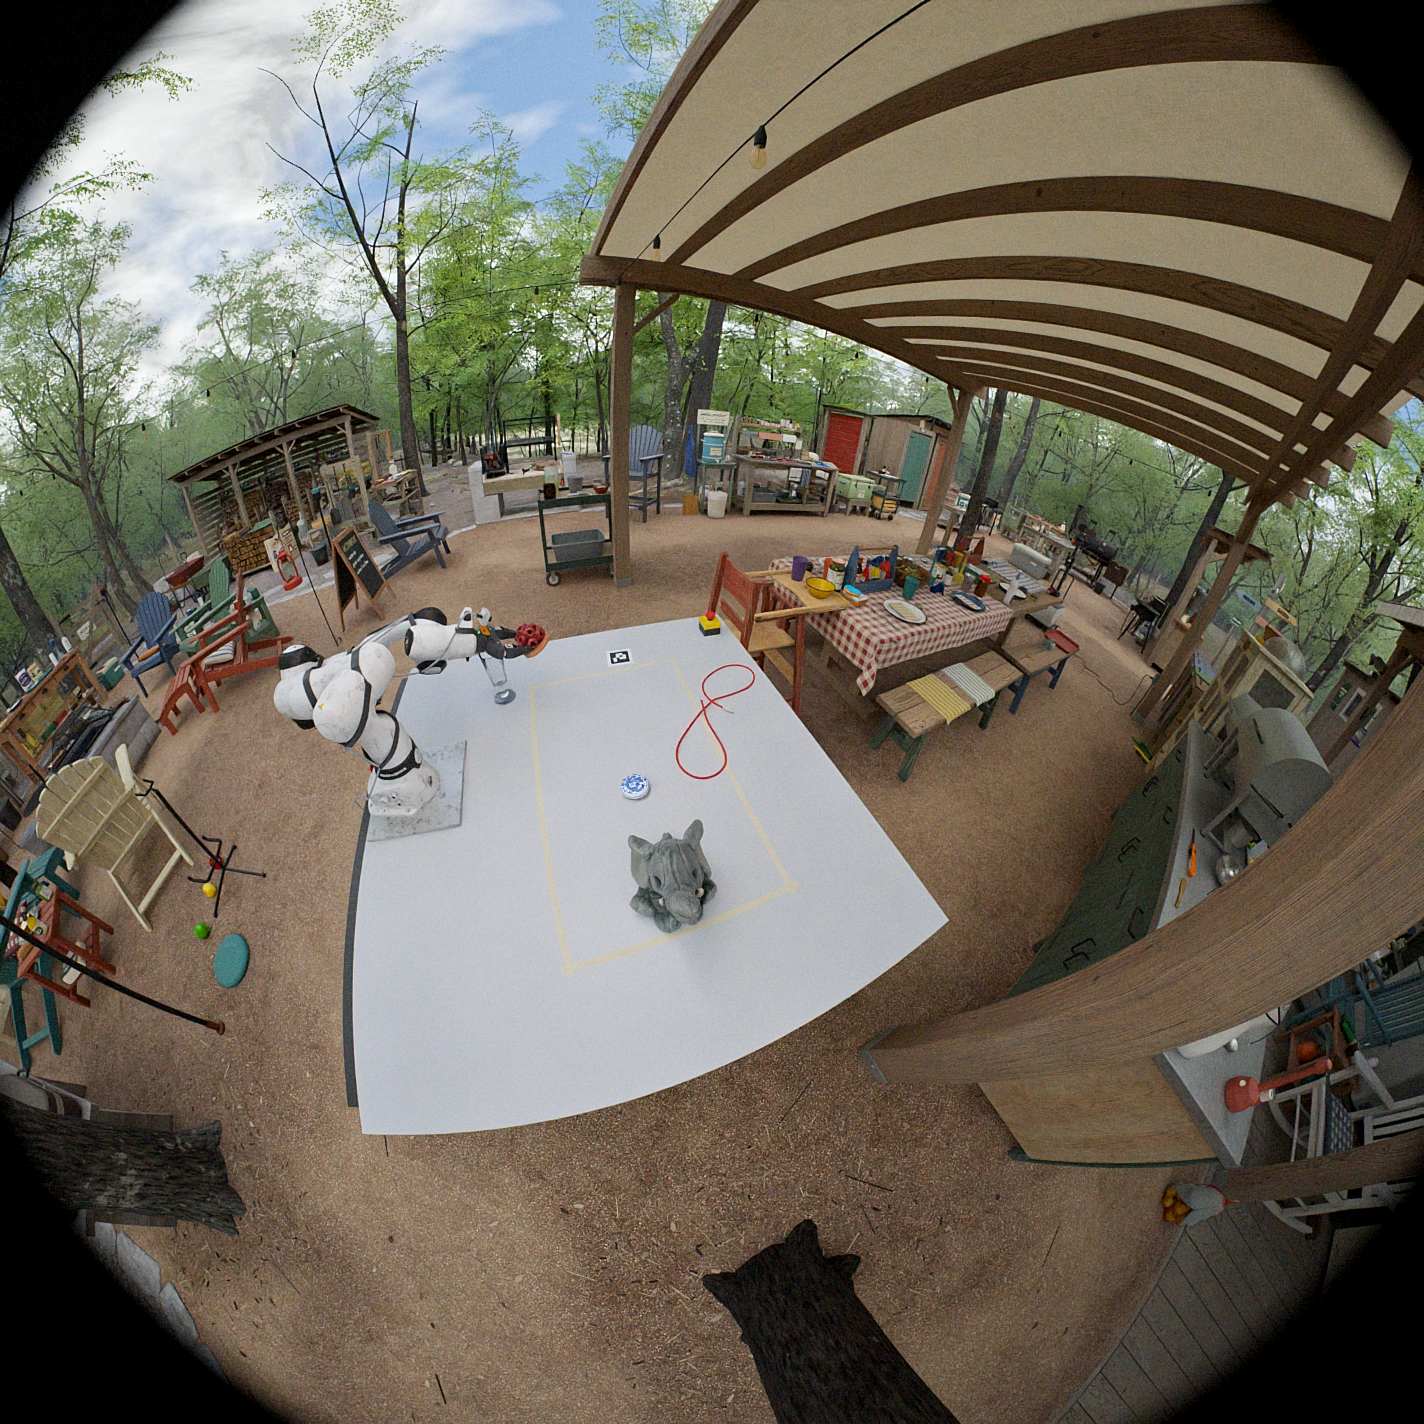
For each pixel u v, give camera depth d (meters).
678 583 3.596
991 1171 0.475
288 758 1.402
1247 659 1.000
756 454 5.779
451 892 0.614
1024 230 0.719
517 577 3.448
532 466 4.948
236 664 1.551
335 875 1.058
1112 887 0.936
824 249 1.444
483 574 3.465
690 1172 0.593
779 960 0.621
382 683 0.613
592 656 1.308
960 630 1.949
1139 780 2.013
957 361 3.346
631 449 4.962
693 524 5.195
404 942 0.499
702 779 0.956
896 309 2.257
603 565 3.794
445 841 0.699
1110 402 2.007
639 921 0.657
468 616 0.852
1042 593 2.805
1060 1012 0.349
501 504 5.027
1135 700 3.000
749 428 12.083
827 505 6.355
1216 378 0.712
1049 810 1.815
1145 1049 0.190
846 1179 0.565
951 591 2.323
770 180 0.899
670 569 3.845
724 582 1.844
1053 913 1.298
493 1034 0.426
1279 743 0.428
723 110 0.495
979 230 0.874
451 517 5.133
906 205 0.915
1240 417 0.772
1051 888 1.409
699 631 1.507
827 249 1.435
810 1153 0.651
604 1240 0.360
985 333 2.106
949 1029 0.635
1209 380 0.773
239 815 1.006
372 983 0.409
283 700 0.491
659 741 1.040
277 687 0.497
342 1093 0.433
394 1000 0.405
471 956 0.526
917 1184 0.509
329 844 1.151
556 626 2.814
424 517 3.472
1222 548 3.029
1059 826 1.718
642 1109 0.749
